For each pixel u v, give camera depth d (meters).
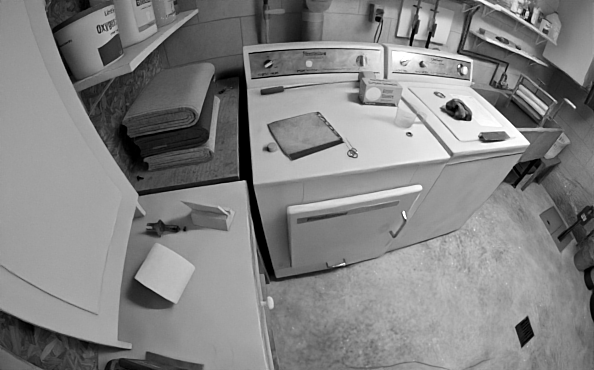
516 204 1.659
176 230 0.537
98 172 0.347
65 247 0.230
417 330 1.088
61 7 0.259
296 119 0.824
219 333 0.395
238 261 0.504
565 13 0.700
